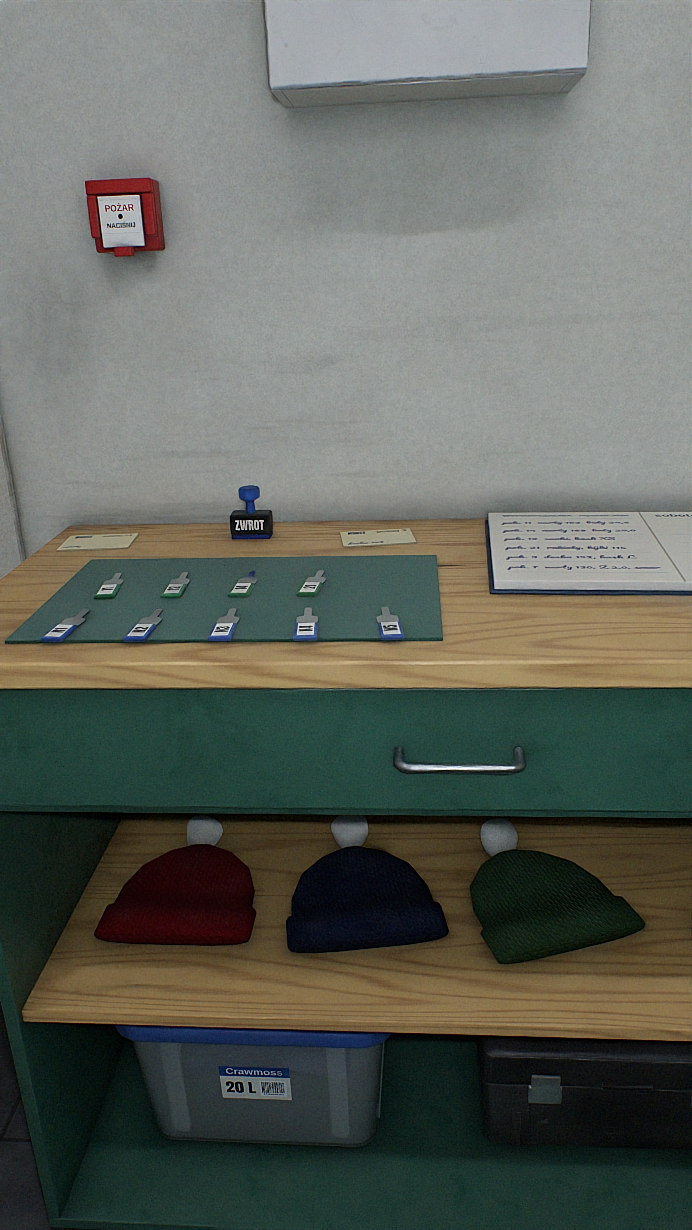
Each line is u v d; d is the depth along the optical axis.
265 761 0.949
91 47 1.176
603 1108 1.294
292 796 0.962
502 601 1.026
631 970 1.163
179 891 1.301
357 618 0.984
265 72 1.171
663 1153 1.316
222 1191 1.288
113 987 1.170
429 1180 1.291
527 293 1.244
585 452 1.315
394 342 1.280
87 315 1.298
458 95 1.140
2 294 1.296
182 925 1.229
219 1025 1.123
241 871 1.344
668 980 1.144
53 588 1.129
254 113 1.189
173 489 1.381
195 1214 1.258
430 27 1.012
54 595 1.092
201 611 1.022
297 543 1.269
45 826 1.219
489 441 1.320
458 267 1.238
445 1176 1.296
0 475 1.379
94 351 1.316
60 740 0.959
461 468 1.337
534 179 1.193
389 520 1.363
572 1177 1.287
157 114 1.198
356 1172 1.307
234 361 1.306
